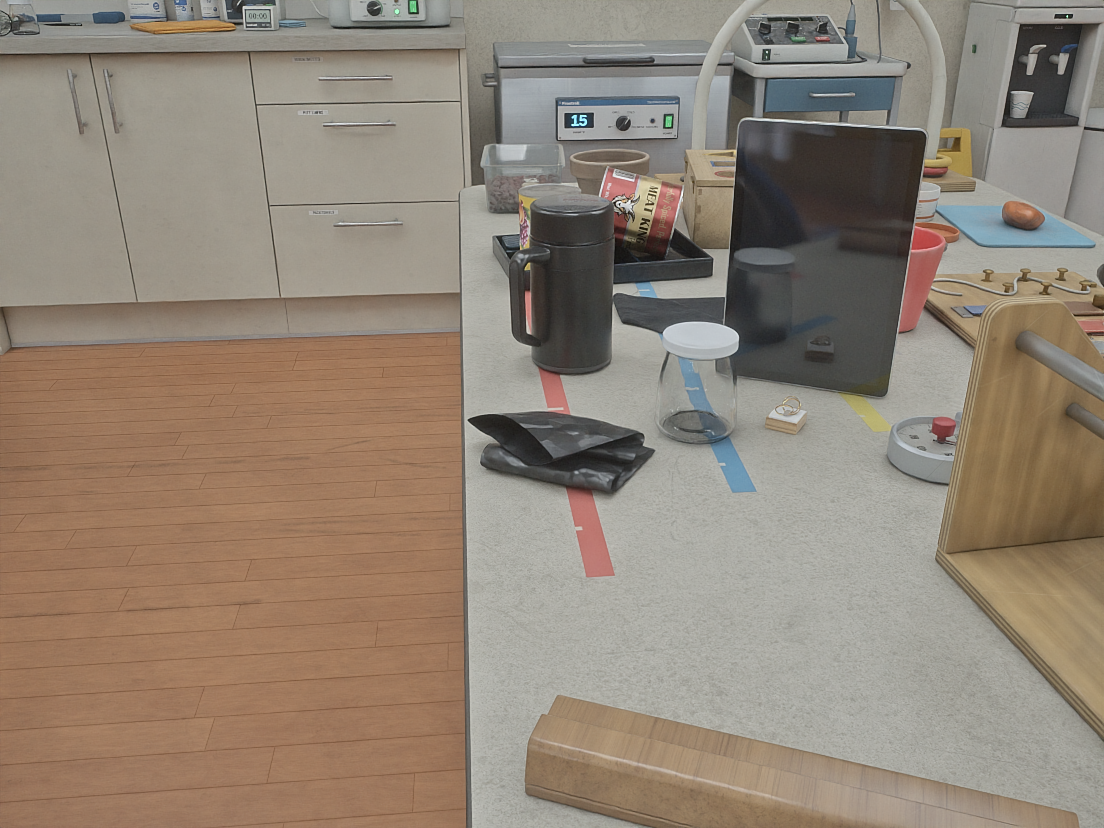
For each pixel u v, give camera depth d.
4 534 2.102
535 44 3.079
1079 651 0.571
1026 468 0.642
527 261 0.901
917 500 0.748
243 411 2.648
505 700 0.552
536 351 0.971
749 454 0.815
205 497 2.240
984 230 1.419
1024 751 0.517
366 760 1.521
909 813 0.443
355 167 2.872
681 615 0.621
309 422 2.587
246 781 1.484
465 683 0.570
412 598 1.895
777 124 0.848
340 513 2.176
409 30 2.795
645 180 1.239
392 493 2.254
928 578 0.657
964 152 3.211
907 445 0.777
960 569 0.646
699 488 0.765
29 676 1.697
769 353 0.934
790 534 0.705
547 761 0.481
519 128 2.901
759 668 0.576
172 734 1.572
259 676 1.695
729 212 1.330
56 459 2.405
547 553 0.684
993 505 0.650
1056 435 0.635
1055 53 3.211
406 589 1.921
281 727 1.585
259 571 1.977
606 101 2.858
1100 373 0.539
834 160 0.842
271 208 2.900
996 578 0.636
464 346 1.032
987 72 3.229
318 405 2.681
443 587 1.927
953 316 1.070
